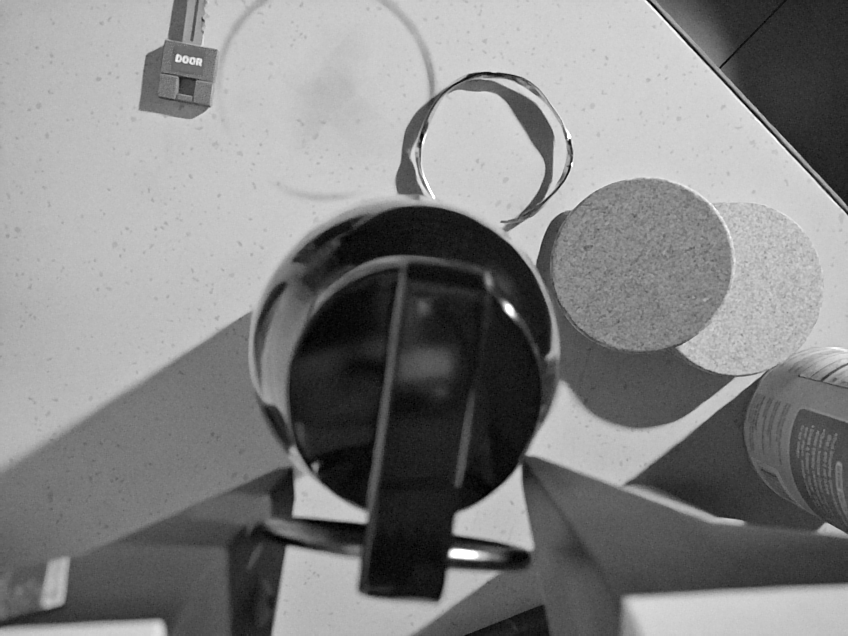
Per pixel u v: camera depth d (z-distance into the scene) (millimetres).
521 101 310
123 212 304
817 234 322
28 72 298
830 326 325
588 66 311
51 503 311
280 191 307
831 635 57
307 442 103
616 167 315
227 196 306
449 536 78
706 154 316
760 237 301
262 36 302
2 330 305
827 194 322
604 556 73
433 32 306
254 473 315
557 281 311
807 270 303
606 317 303
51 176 302
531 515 115
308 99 305
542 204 308
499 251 142
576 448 323
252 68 303
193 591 70
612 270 303
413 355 76
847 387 271
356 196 309
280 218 308
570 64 310
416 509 77
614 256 303
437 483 77
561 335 319
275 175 307
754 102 1182
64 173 302
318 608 321
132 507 313
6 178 301
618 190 303
